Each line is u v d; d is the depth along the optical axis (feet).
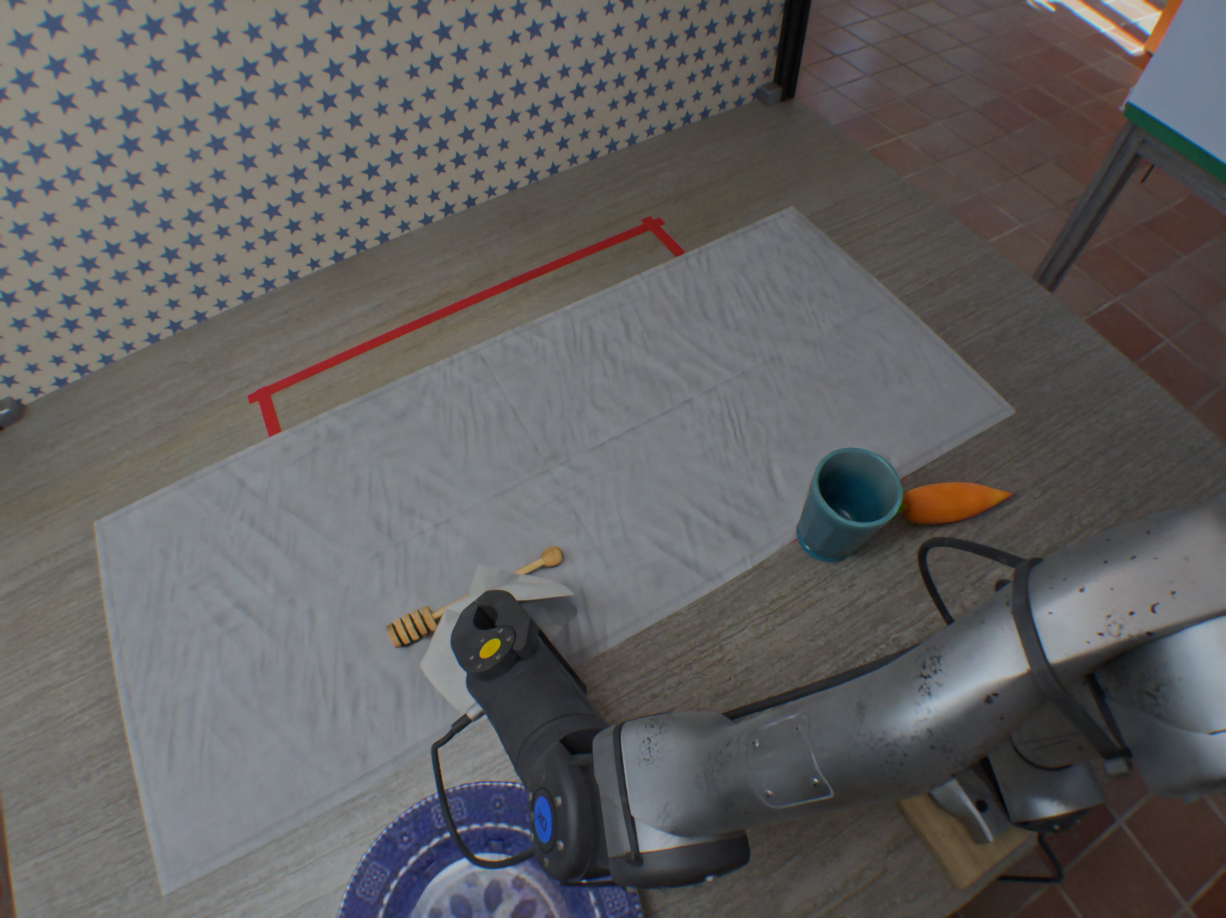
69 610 2.235
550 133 3.133
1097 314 6.159
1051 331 2.621
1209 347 5.879
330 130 2.604
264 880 1.767
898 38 9.053
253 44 2.220
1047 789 1.353
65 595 2.266
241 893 1.750
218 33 2.134
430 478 2.429
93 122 2.130
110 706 2.047
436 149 2.906
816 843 1.747
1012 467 2.308
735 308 2.770
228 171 2.515
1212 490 2.204
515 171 3.202
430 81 2.655
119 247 2.504
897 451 2.368
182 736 1.987
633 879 0.887
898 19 9.360
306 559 2.286
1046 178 7.265
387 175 2.884
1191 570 0.517
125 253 2.535
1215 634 0.499
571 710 1.318
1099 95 8.159
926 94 8.250
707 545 2.227
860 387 2.524
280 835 1.827
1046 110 7.990
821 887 1.690
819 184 3.174
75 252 2.423
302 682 2.062
